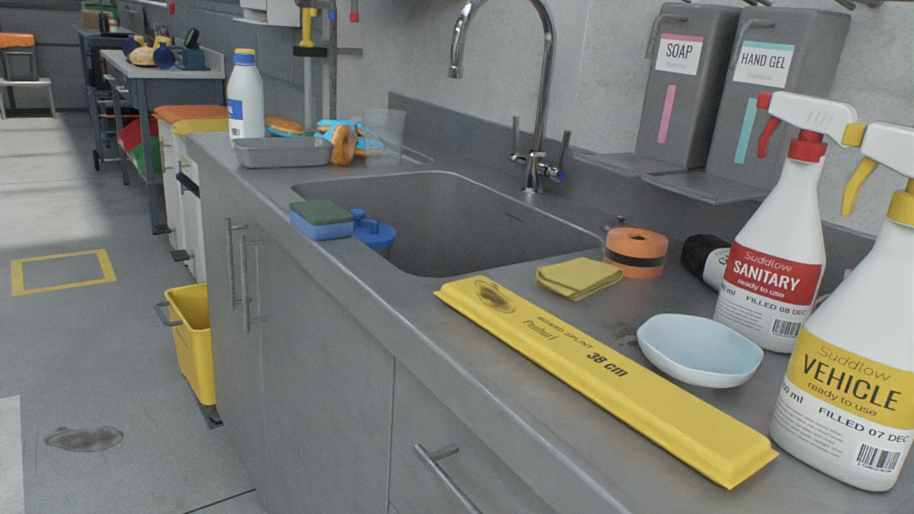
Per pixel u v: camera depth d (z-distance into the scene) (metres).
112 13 5.190
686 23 0.857
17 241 3.044
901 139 0.423
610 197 1.117
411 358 0.670
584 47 1.140
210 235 1.506
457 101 1.498
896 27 0.734
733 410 0.564
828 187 0.823
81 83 6.113
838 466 0.479
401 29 1.665
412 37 1.625
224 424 1.705
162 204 3.737
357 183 1.232
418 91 1.639
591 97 1.143
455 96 1.502
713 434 0.488
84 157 4.595
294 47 2.019
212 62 3.267
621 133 1.098
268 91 2.665
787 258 0.639
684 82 0.873
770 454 0.491
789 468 0.494
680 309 0.760
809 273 0.634
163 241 3.192
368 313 0.746
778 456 0.507
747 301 0.675
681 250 0.966
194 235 2.608
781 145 0.777
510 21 1.298
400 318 0.681
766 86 0.778
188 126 2.532
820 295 0.835
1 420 1.813
